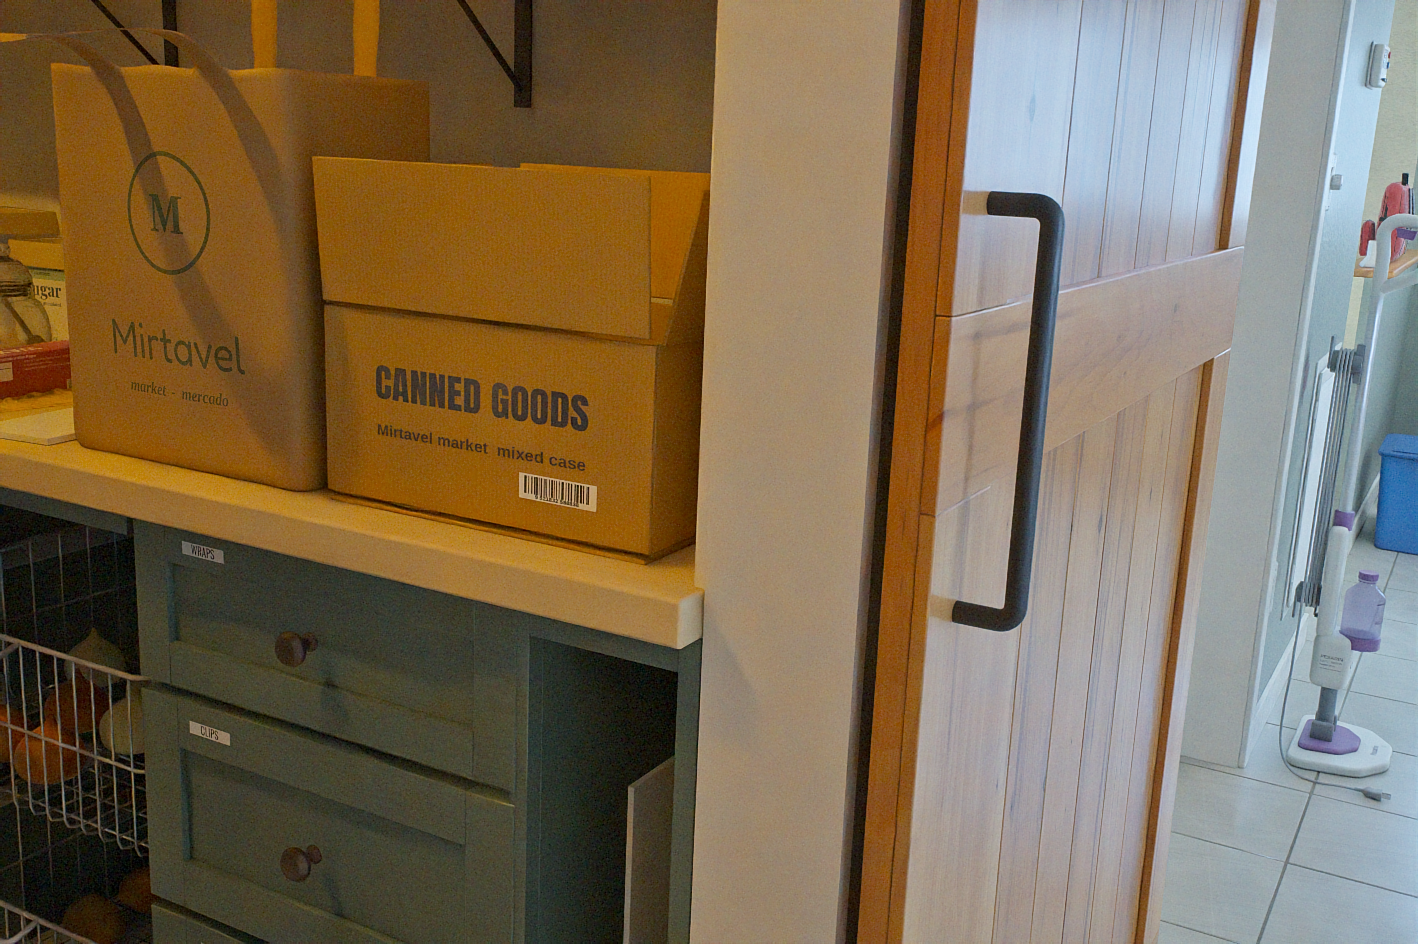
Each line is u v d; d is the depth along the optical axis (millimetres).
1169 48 1333
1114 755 1607
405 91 1284
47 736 1587
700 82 1565
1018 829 1274
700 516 1019
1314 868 2556
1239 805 2790
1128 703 1634
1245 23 1634
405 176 1111
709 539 1012
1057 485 1218
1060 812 1411
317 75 1191
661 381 1052
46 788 1506
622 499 1076
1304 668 3564
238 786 1329
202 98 1211
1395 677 3532
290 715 1265
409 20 1748
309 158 1193
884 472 969
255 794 1319
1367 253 4621
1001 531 1093
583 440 1085
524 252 1071
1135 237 1329
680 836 1074
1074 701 1394
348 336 1186
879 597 996
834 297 930
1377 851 2631
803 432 959
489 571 1083
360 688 1226
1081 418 1207
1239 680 2923
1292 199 2714
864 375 929
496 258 1086
